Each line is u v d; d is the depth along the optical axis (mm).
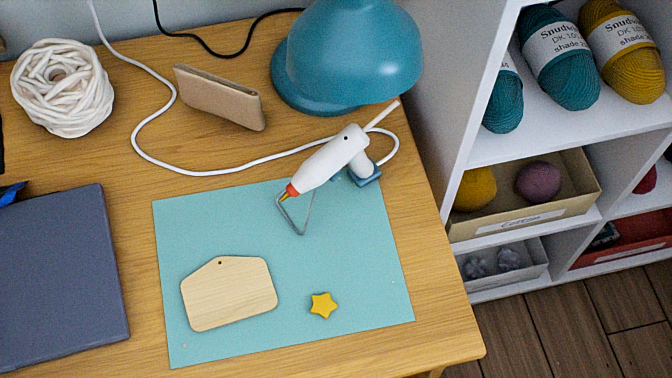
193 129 1051
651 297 1730
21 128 1047
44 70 987
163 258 961
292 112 1066
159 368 899
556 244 1599
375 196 1007
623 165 1249
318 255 967
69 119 983
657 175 1409
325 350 912
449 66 937
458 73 907
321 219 990
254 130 1052
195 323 918
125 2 1091
